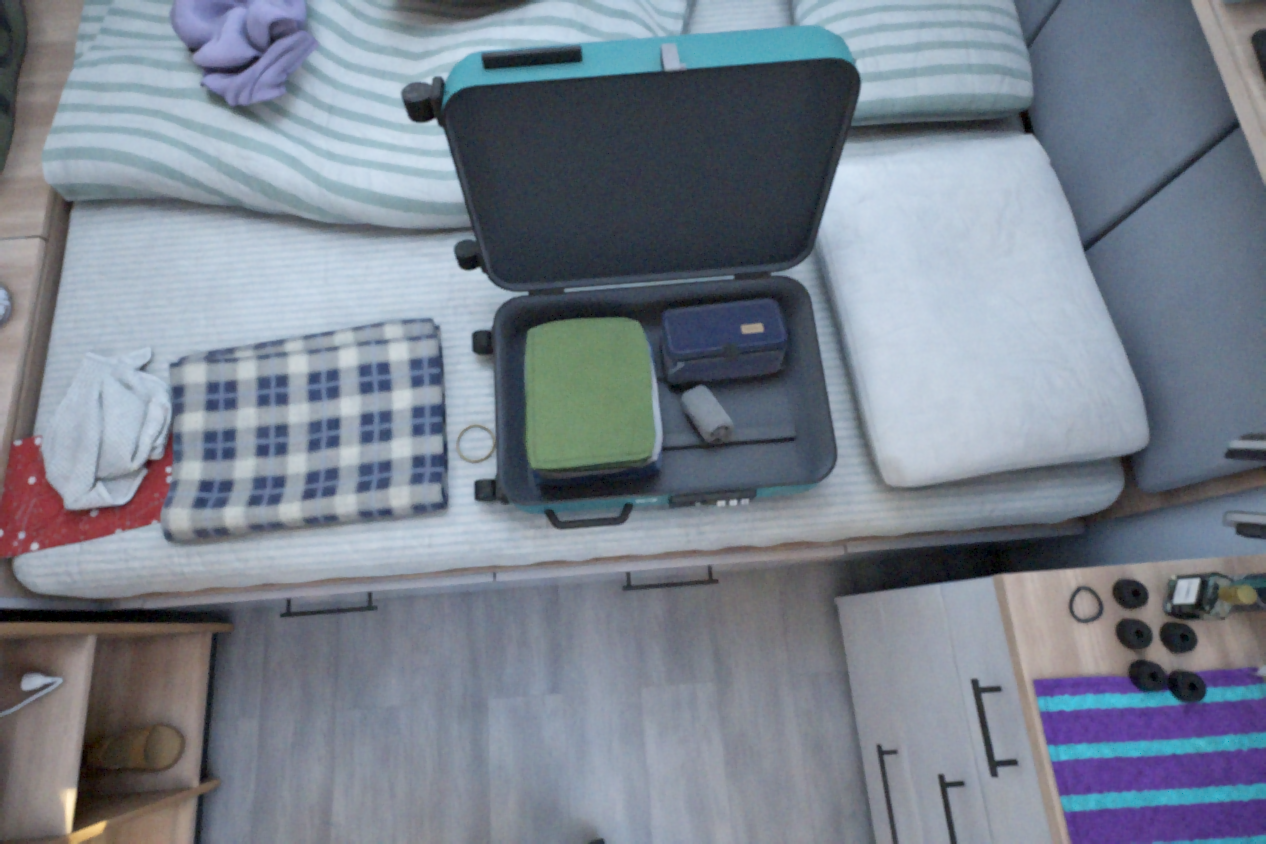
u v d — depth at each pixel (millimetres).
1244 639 807
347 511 1061
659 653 1578
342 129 1183
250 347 1164
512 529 1083
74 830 1138
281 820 1498
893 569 1619
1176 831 749
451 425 1133
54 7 1382
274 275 1220
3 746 1142
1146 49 1011
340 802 1506
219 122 1164
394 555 1089
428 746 1534
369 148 1171
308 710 1561
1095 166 1131
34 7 1383
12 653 1183
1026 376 1002
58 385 1169
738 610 1601
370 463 1099
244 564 1088
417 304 1197
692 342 1051
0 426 1131
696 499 975
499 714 1549
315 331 1187
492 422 1133
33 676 1151
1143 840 747
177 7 1109
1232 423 918
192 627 1460
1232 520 432
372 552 1086
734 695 1549
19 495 1117
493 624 1605
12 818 1110
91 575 1087
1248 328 884
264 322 1194
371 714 1555
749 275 1065
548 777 1510
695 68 764
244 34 1107
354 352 1152
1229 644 805
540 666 1576
